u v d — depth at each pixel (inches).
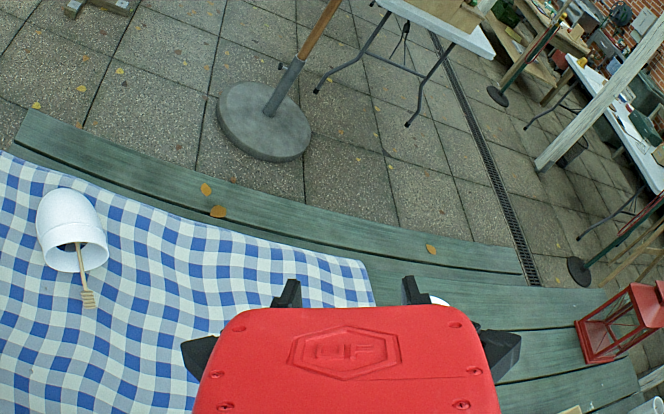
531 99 180.35
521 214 111.31
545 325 40.14
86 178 39.82
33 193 24.11
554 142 129.35
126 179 42.76
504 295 41.10
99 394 17.42
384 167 97.58
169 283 25.93
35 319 18.41
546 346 37.70
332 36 129.39
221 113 81.15
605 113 121.30
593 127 201.58
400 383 4.57
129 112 71.32
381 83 124.08
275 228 49.00
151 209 29.31
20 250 20.91
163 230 28.46
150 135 70.53
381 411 3.99
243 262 30.34
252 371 4.89
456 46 176.99
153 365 20.89
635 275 118.12
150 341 22.04
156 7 96.35
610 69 200.64
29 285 19.72
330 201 81.81
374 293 34.17
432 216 93.18
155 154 68.34
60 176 26.48
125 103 72.18
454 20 94.09
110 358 19.64
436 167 107.78
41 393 15.16
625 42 221.59
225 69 93.99
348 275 34.06
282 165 82.40
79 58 72.77
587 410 32.20
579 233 119.59
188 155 72.14
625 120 125.13
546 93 197.65
